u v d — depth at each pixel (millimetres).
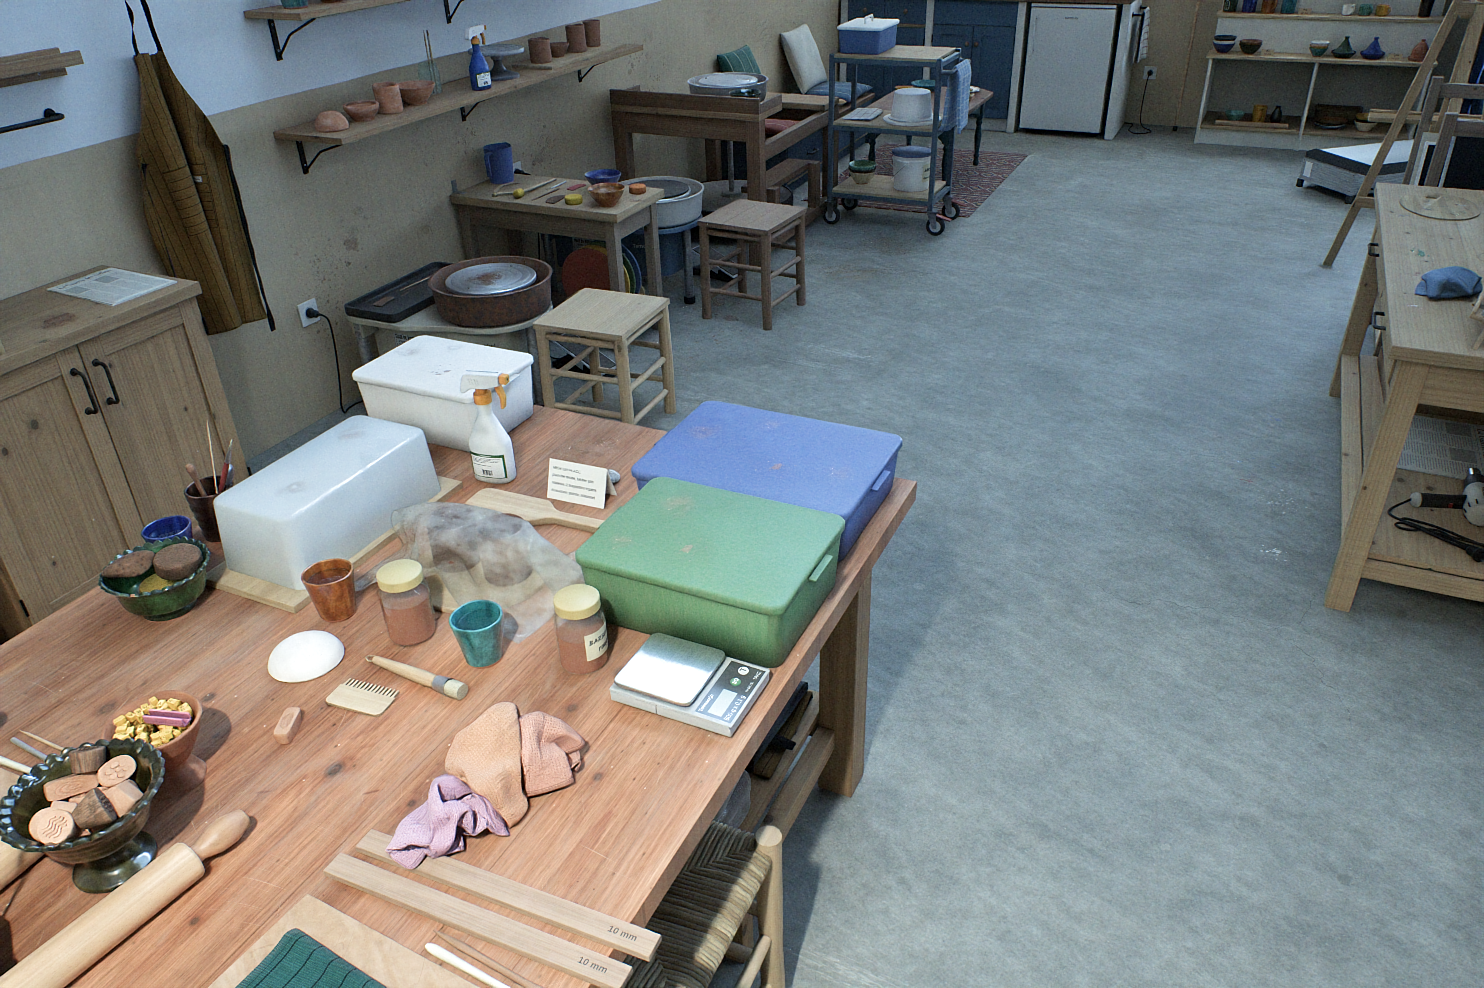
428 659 1616
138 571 1674
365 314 3838
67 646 1668
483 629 1544
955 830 2276
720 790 1389
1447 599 2907
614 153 5493
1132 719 2547
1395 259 2990
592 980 1140
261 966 1149
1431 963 1979
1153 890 2133
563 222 4293
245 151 3513
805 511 1710
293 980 1134
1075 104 7368
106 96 3061
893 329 4629
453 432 2156
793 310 4851
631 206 4218
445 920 1208
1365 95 7118
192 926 1221
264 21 3480
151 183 3201
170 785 1389
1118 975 1976
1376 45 6623
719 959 1550
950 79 5359
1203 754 2444
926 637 2831
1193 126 7652
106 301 2863
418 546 1882
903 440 3767
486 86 4123
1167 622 2856
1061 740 2494
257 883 1270
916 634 2843
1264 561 3082
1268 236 5549
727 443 1955
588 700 1528
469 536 1774
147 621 1717
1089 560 3111
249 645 1657
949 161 5798
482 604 1608
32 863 1291
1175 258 5302
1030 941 2042
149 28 3136
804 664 1611
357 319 3861
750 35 6600
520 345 3910
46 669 1621
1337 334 4450
